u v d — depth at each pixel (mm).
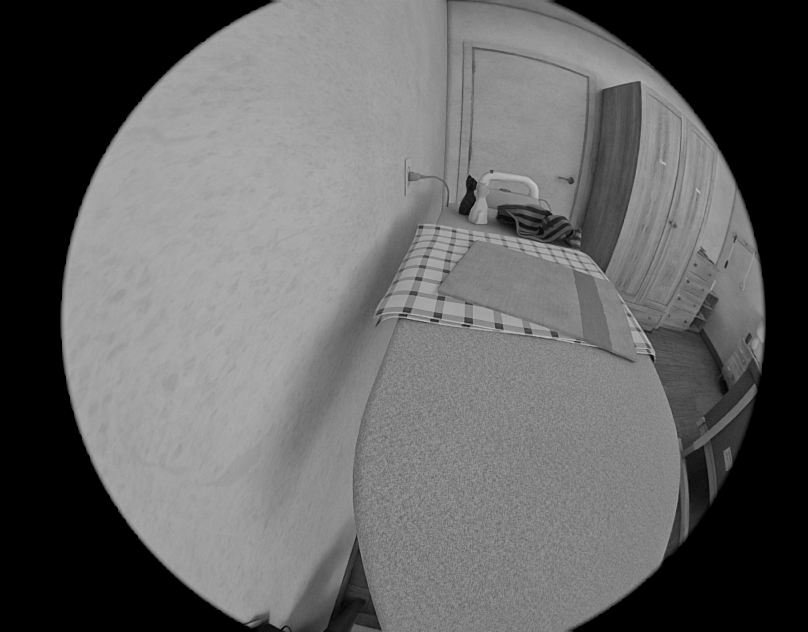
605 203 1217
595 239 1422
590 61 556
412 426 178
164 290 90
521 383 208
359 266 421
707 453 315
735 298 724
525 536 103
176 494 74
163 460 75
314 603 215
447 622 52
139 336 72
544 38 562
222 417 147
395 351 239
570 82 815
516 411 186
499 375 216
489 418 182
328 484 372
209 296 132
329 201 275
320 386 333
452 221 555
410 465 153
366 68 224
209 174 100
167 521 51
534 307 286
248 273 171
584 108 939
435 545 105
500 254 400
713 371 978
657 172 692
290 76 116
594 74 640
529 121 1202
